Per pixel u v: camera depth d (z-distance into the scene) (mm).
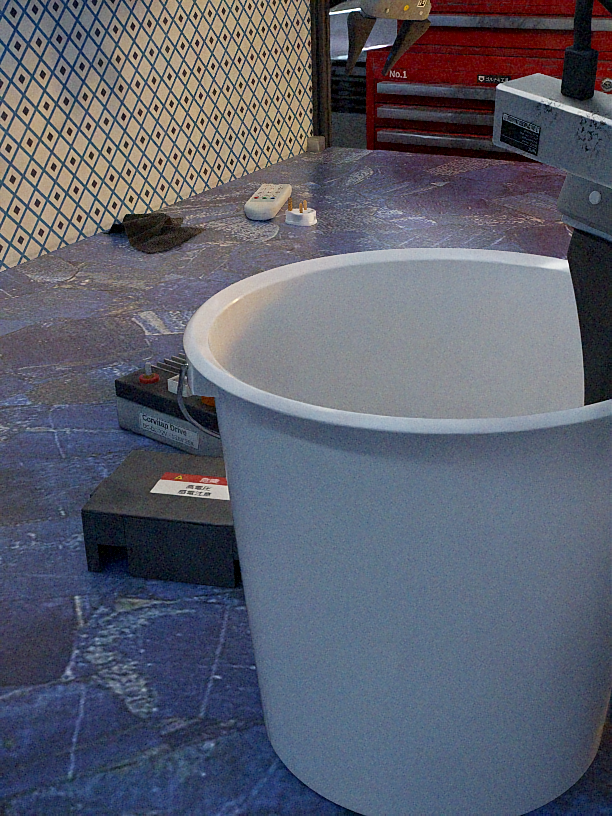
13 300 1514
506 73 2632
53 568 896
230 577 858
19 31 1587
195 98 1985
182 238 1729
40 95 1645
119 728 719
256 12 2108
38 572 891
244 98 2123
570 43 2621
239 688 753
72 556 912
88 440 1109
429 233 1759
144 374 1107
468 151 2751
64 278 1597
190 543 854
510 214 1851
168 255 1688
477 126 2716
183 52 1931
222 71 2043
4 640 809
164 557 866
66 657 789
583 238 515
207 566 859
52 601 853
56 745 706
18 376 1266
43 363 1301
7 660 788
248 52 2107
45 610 842
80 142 1740
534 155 443
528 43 2671
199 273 1602
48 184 1693
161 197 1947
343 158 2288
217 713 730
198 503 870
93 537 875
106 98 1775
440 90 2695
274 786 668
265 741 704
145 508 865
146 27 1832
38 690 756
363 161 2257
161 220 1784
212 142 2055
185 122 1971
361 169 2190
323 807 652
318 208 1922
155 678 765
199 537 850
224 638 804
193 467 926
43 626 824
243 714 728
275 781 672
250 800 658
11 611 842
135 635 810
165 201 1960
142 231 1778
